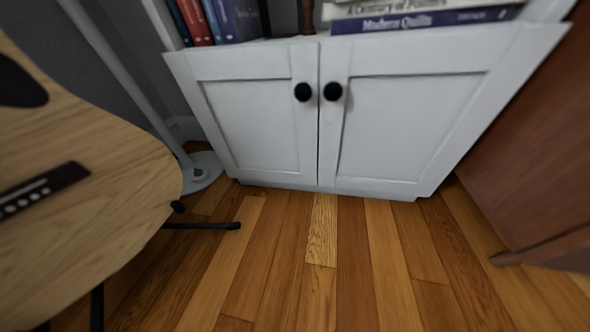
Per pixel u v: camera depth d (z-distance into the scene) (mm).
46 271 238
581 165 196
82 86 522
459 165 379
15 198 210
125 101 633
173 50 317
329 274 383
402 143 349
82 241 265
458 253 395
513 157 269
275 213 517
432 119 303
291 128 376
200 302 362
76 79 509
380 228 456
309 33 329
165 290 384
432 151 348
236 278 392
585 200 191
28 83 218
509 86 243
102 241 283
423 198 517
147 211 332
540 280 346
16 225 217
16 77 211
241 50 278
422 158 365
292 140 399
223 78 317
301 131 367
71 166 247
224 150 459
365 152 383
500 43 214
